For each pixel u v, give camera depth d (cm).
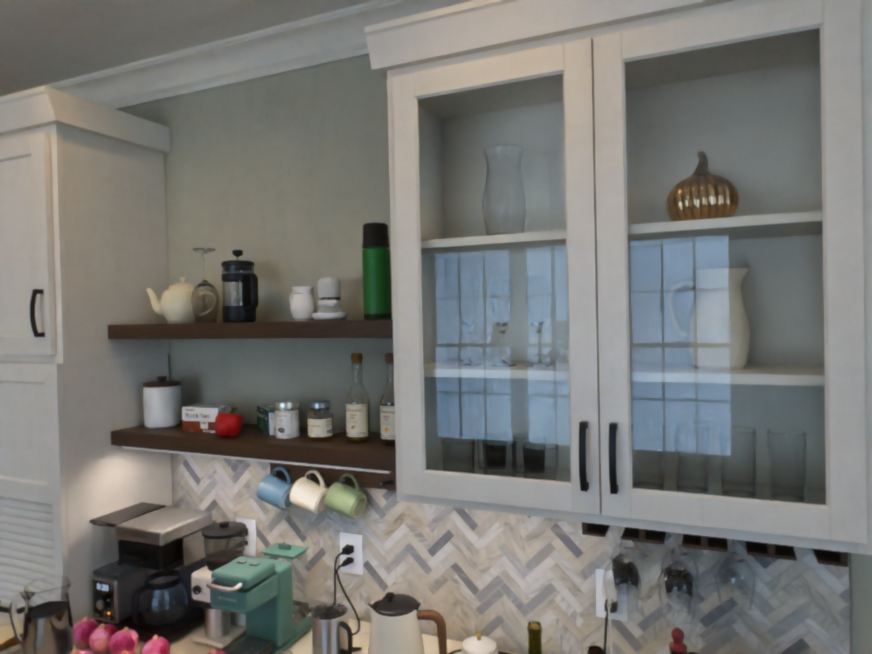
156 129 213.3
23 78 225.4
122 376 203.1
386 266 169.3
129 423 205.3
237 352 208.8
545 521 166.4
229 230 209.0
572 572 163.7
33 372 187.0
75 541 187.4
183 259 217.6
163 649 165.8
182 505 219.3
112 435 198.2
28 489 189.2
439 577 179.4
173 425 202.5
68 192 186.9
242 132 205.9
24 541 194.0
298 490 186.9
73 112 185.6
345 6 178.2
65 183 186.1
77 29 188.6
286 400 184.2
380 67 147.6
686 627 152.6
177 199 218.1
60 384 183.8
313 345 196.3
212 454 181.5
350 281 190.3
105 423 197.2
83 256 191.1
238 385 208.9
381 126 184.7
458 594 177.1
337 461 164.0
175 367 220.3
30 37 193.2
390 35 144.1
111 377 199.4
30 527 193.1
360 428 171.9
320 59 191.5
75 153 189.2
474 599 175.2
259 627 174.3
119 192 203.1
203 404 199.8
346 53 187.7
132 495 205.9
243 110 205.5
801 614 142.5
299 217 197.4
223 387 211.6
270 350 203.2
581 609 162.9
